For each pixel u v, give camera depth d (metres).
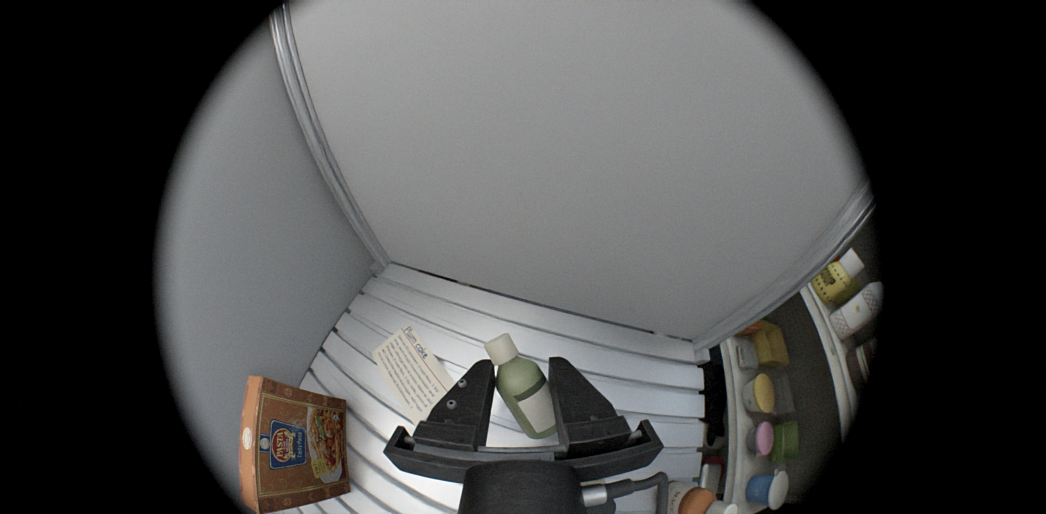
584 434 0.076
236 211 0.075
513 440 0.170
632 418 0.186
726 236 0.109
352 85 0.091
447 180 0.163
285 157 0.111
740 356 0.427
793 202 0.056
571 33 0.054
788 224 0.068
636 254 0.162
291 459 0.063
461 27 0.059
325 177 0.173
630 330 0.252
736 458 0.231
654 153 0.094
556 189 0.142
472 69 0.083
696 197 0.102
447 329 0.262
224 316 0.072
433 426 0.083
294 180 0.135
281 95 0.066
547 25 0.053
